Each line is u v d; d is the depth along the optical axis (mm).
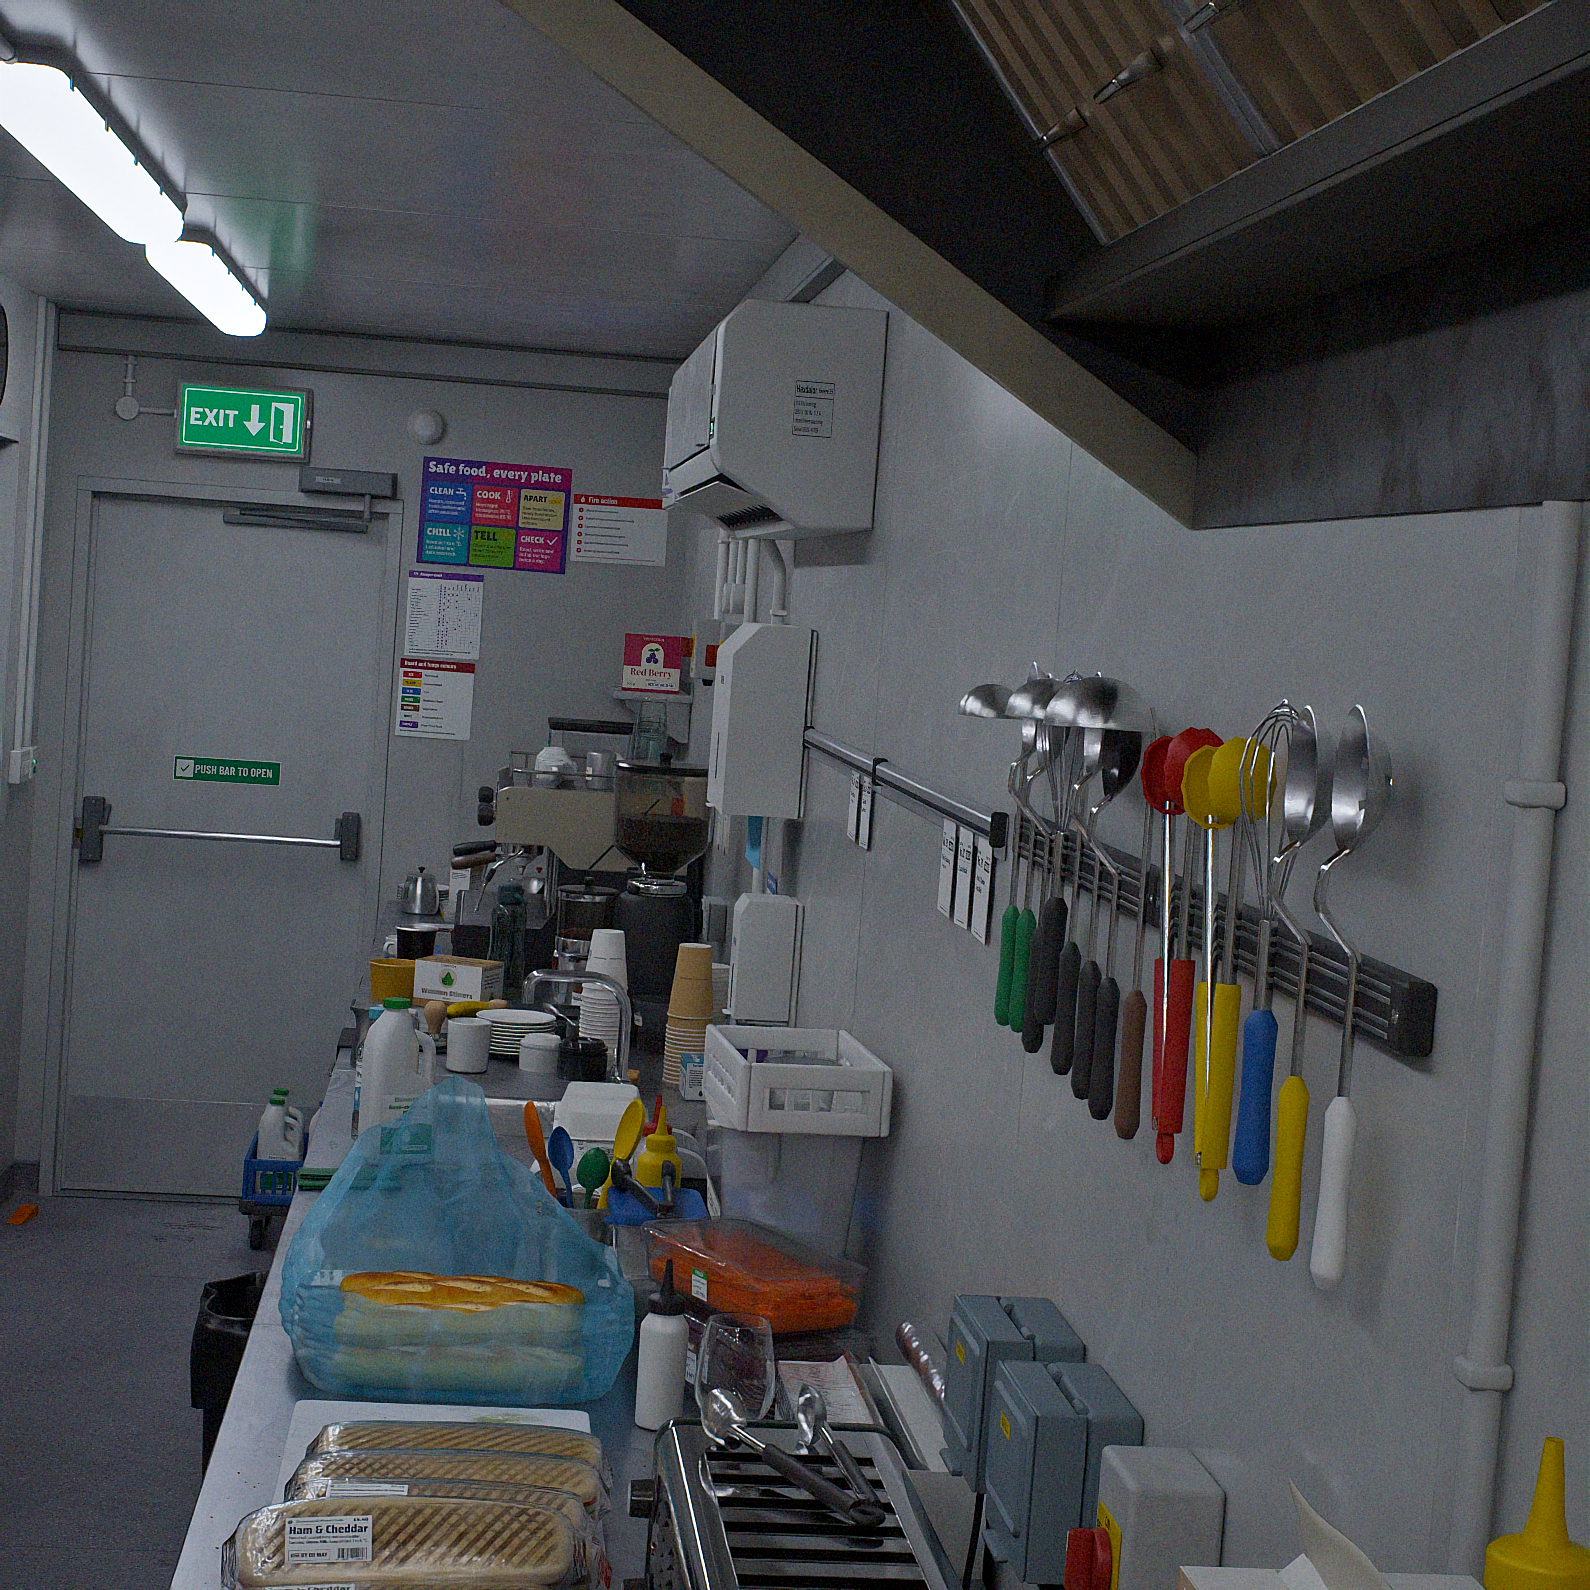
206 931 7940
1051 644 2714
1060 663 2672
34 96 3705
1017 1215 2704
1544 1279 1399
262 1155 7419
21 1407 5925
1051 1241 2544
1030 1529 2161
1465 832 1552
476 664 7909
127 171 4435
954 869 3182
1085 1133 2436
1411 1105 1610
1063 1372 2279
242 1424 2990
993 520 3079
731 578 6170
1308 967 1741
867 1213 3672
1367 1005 1636
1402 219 1512
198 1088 7969
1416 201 1448
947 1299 3049
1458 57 1241
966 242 2155
